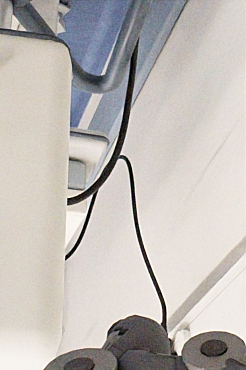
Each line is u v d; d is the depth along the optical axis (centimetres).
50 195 54.3
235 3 136.5
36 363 49.7
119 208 190.4
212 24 146.1
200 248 135.4
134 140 186.4
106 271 193.5
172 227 151.0
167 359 20.1
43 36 61.0
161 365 20.0
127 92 84.1
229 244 123.7
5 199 53.2
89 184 220.9
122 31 82.4
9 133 55.8
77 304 218.3
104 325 187.9
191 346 20.4
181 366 19.9
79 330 211.5
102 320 190.3
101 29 231.8
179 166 152.3
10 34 60.5
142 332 21.8
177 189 151.5
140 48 183.2
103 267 196.8
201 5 153.8
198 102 147.2
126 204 184.9
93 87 89.4
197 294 133.6
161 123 167.7
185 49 159.4
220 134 134.2
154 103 174.9
